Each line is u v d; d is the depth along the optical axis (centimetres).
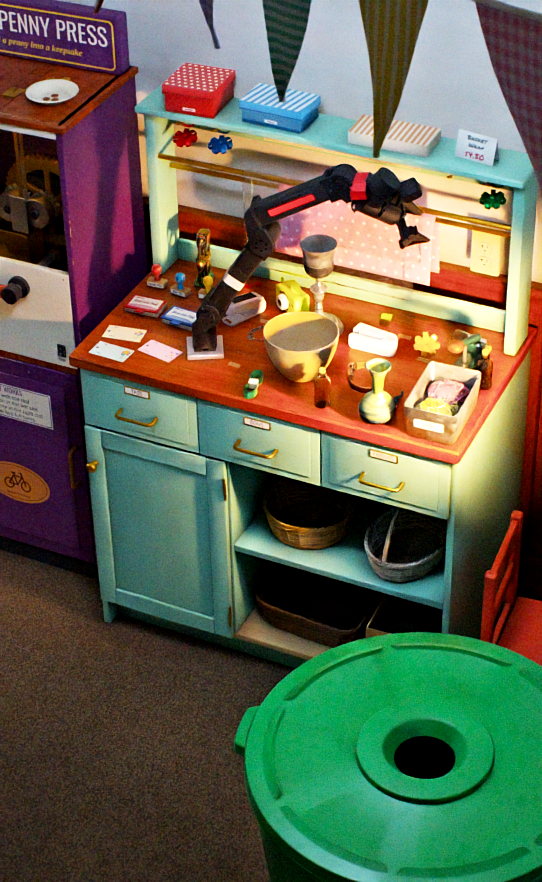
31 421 498.6
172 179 478.3
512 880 325.6
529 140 165.1
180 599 491.0
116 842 446.2
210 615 489.4
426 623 481.4
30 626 510.7
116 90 457.9
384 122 184.2
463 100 441.0
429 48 437.2
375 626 479.7
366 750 350.2
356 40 444.6
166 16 464.4
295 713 360.7
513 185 421.8
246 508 475.6
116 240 480.0
